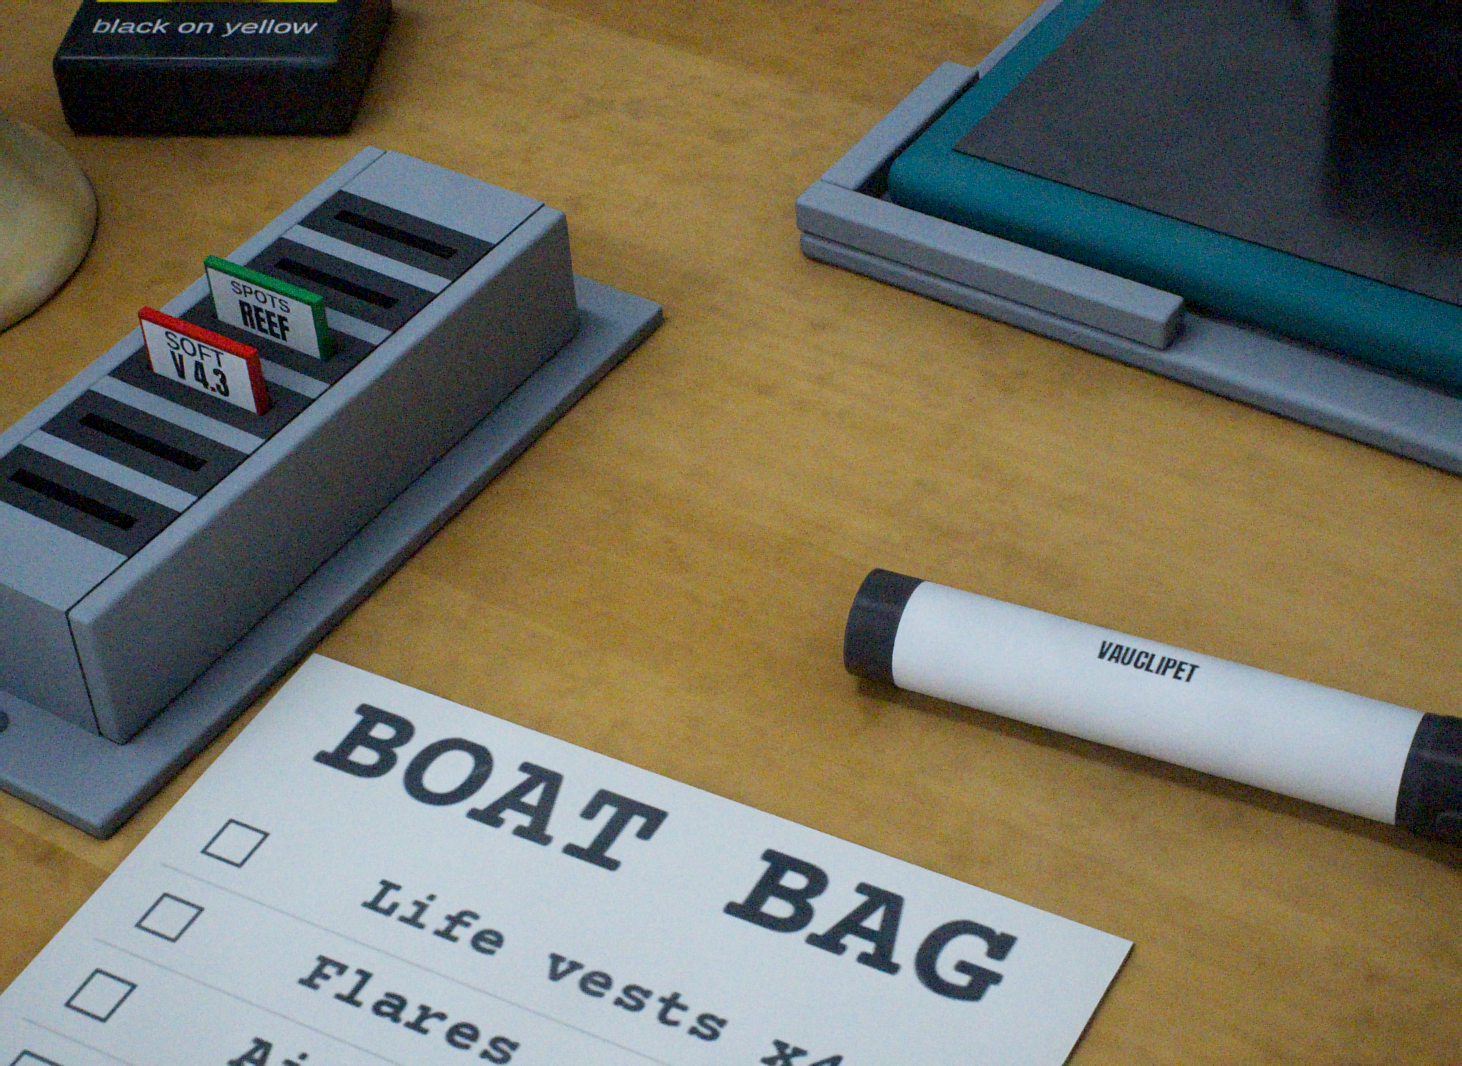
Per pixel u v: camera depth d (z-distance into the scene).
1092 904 0.432
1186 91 0.554
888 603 0.458
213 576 0.468
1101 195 0.531
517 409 0.520
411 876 0.443
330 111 0.590
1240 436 0.508
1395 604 0.474
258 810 0.455
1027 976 0.421
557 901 0.437
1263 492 0.496
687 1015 0.419
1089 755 0.454
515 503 0.507
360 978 0.429
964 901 0.432
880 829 0.445
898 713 0.463
